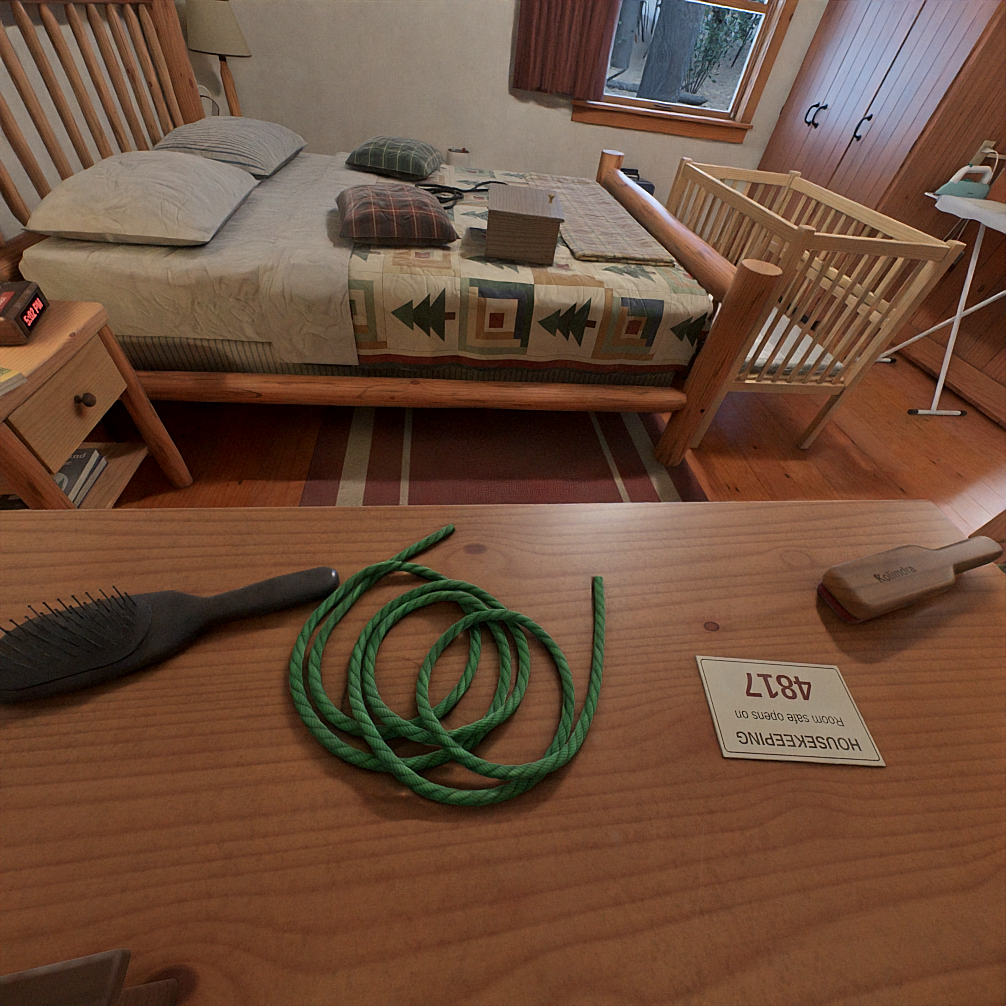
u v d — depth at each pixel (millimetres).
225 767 293
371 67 2900
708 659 381
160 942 237
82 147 1515
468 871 271
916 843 307
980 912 285
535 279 1441
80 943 233
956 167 2432
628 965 251
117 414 1747
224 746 301
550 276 1453
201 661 336
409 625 374
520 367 1591
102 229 1228
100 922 239
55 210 1195
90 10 1565
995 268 2470
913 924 277
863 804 320
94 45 1708
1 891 243
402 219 1417
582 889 271
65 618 320
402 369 1541
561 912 263
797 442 2112
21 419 915
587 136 3295
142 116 1872
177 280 1282
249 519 430
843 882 288
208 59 2578
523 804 297
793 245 1422
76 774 281
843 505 543
